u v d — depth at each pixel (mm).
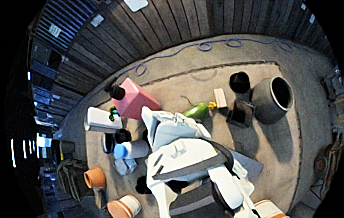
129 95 207
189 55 1267
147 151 297
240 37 1068
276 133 187
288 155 149
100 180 315
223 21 917
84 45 848
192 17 867
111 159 351
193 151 68
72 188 664
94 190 367
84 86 1809
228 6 627
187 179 62
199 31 1108
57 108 2155
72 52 814
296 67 620
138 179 280
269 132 198
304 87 540
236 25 928
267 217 67
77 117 2200
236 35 1097
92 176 294
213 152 60
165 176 63
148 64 1475
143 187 240
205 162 53
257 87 200
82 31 607
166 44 1326
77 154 1885
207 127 264
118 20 714
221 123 254
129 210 207
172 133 96
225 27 1016
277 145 177
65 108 2434
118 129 365
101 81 1888
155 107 294
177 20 910
